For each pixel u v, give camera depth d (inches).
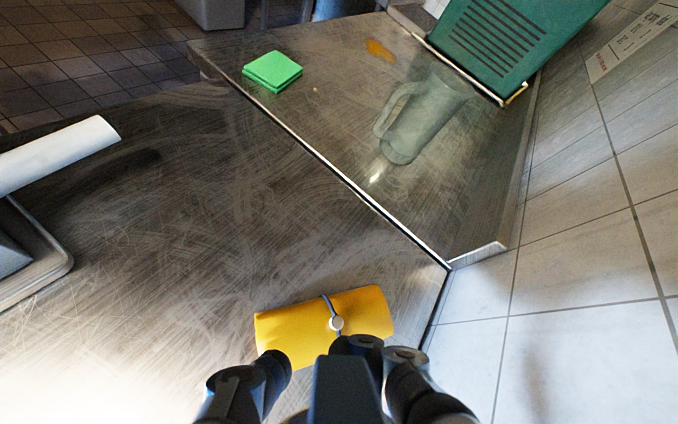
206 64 15.87
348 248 12.28
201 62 16.05
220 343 8.46
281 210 11.98
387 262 12.71
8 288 7.20
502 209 13.01
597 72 17.82
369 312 9.56
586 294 7.00
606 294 6.56
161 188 10.41
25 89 41.30
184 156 11.55
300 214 12.26
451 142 21.70
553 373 6.25
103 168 9.96
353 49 23.98
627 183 8.62
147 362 7.56
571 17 23.84
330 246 11.97
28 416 6.27
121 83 48.81
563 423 5.38
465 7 27.77
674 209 6.70
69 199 8.99
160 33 60.15
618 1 28.05
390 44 28.17
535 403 6.10
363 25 28.10
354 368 2.24
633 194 8.10
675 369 4.62
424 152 19.28
